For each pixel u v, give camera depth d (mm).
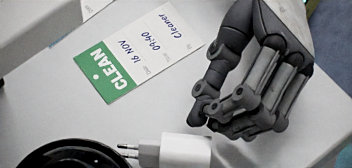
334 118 813
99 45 848
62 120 811
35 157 718
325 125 809
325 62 1888
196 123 758
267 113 729
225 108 730
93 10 868
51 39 367
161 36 853
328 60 1890
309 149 797
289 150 797
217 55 768
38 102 820
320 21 1939
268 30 734
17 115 814
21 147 798
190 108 818
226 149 798
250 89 718
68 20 366
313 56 761
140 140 763
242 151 797
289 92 753
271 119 733
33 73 836
